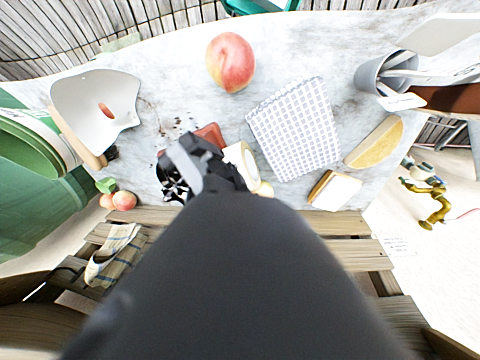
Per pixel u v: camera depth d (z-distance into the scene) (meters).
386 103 0.153
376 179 0.337
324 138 0.219
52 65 0.814
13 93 0.257
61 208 0.404
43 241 0.475
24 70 0.856
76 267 0.312
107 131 0.246
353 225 0.380
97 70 0.168
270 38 0.184
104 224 0.446
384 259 0.291
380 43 0.165
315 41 0.179
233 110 0.264
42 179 0.334
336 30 0.165
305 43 0.183
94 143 0.230
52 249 0.442
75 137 0.243
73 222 0.566
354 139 0.276
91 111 0.211
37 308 0.231
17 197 0.292
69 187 0.413
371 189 0.361
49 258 0.410
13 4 0.656
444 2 0.135
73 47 0.738
